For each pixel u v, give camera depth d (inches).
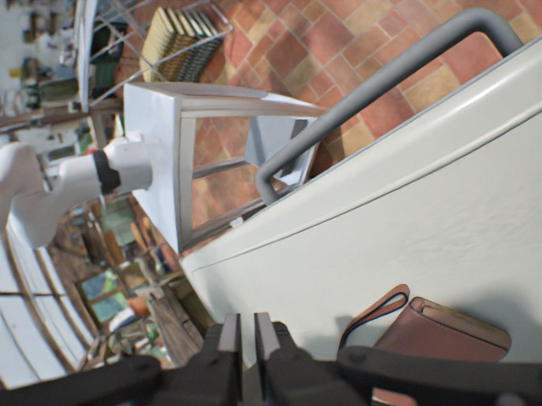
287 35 36.36
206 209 77.08
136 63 88.57
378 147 4.99
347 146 37.09
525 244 2.76
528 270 2.72
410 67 4.25
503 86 2.43
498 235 3.27
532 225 2.60
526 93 2.10
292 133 32.86
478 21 2.56
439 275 4.52
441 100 3.79
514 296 3.01
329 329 7.92
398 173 4.68
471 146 3.30
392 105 29.53
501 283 3.29
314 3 30.23
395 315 5.71
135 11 78.34
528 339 2.59
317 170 42.82
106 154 16.23
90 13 22.88
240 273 10.96
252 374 9.89
